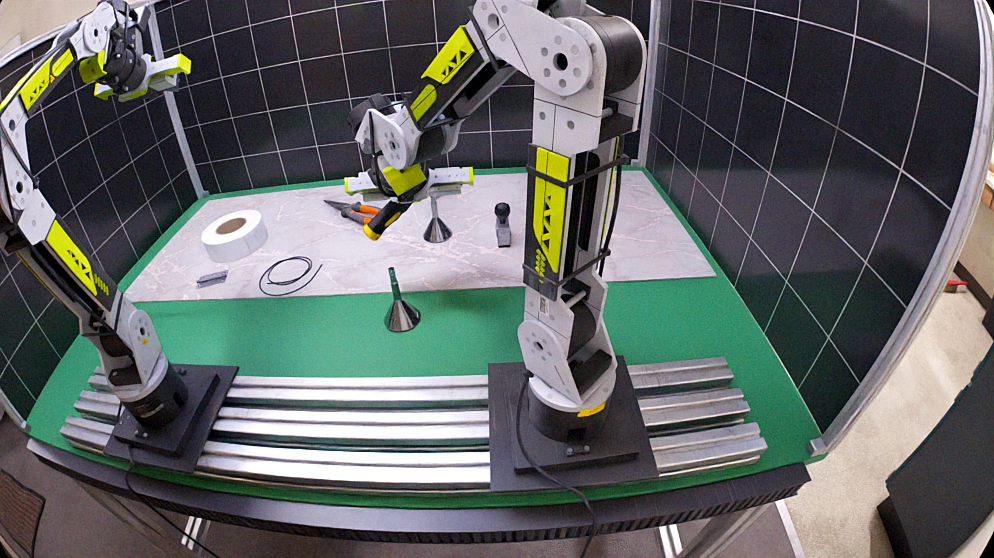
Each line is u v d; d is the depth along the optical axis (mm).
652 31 971
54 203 627
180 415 485
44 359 580
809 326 527
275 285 812
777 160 582
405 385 561
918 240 319
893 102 326
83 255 347
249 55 984
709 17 712
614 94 298
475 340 680
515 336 683
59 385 576
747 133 658
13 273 504
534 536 461
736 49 644
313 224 1005
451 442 499
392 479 449
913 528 793
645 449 458
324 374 629
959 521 567
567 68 252
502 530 438
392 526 443
